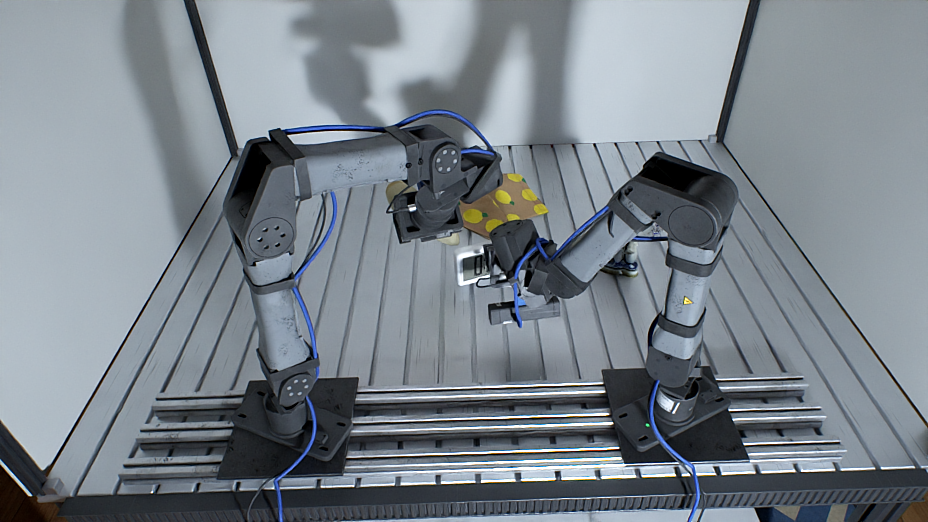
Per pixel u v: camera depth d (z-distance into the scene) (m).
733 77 1.620
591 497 0.902
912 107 1.001
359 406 1.022
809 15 1.290
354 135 1.720
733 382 1.030
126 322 1.181
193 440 0.964
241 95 1.638
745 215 1.457
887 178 1.066
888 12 1.050
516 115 1.695
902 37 1.019
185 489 0.921
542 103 1.674
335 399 1.004
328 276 1.318
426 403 1.024
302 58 1.579
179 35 1.438
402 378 1.083
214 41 1.546
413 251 1.371
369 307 1.230
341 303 1.240
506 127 1.717
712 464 0.930
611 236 0.816
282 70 1.598
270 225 0.710
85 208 1.065
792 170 1.376
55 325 0.979
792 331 1.172
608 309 1.212
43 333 0.951
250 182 0.758
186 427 0.973
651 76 1.633
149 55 1.298
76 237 1.038
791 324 1.175
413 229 0.971
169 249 1.359
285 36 1.543
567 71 1.619
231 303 1.248
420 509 0.912
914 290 1.009
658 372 0.902
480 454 0.929
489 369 1.096
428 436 0.974
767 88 1.478
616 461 0.919
